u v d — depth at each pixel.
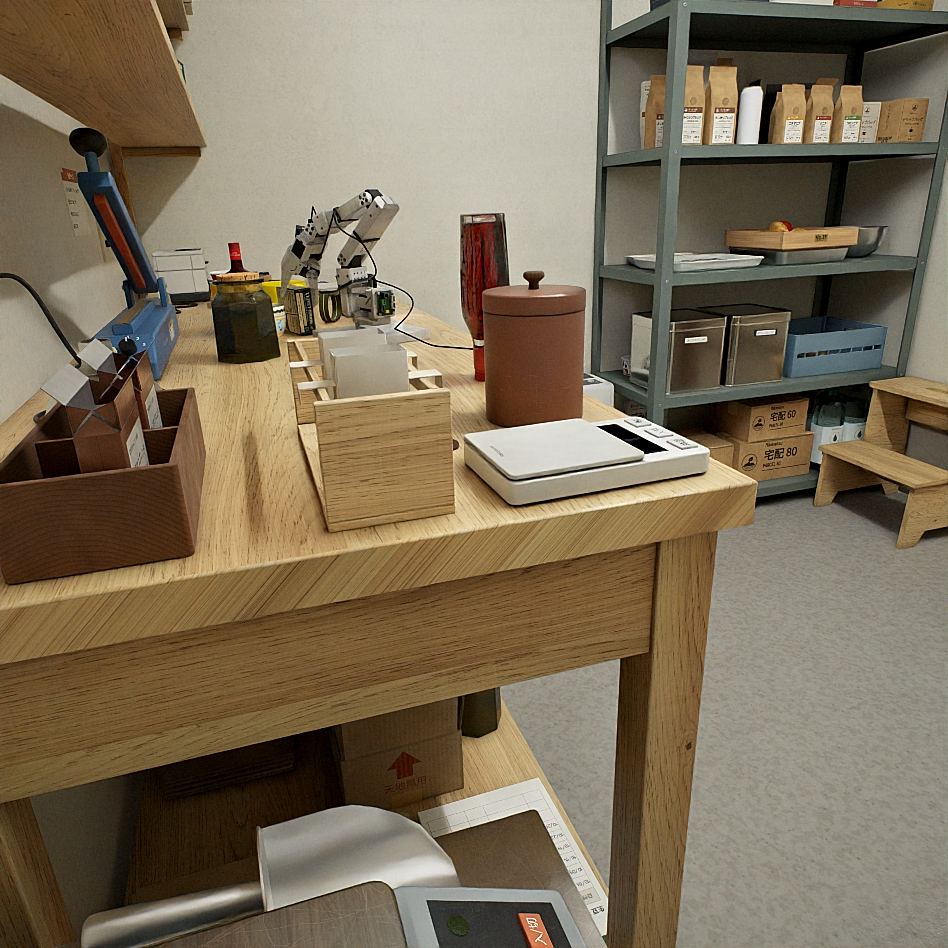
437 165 2.261
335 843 0.534
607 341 2.655
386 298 1.218
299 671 0.552
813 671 1.695
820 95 2.184
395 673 0.580
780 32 2.311
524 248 2.438
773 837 1.260
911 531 2.242
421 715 1.080
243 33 1.986
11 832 0.532
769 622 1.895
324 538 0.521
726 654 1.769
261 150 2.096
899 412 2.547
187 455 0.544
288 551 0.503
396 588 0.524
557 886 0.524
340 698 0.572
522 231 2.416
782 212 2.699
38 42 0.771
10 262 0.990
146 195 2.045
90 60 0.867
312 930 0.389
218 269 2.167
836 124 2.234
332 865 0.530
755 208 2.658
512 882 0.529
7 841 0.523
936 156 2.329
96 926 0.433
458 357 1.128
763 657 1.753
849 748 1.456
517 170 2.343
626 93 2.368
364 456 0.517
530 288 0.747
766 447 2.558
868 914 1.120
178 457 0.490
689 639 0.661
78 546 0.473
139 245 1.183
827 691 1.625
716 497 0.589
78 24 0.705
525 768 1.208
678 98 1.963
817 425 2.635
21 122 1.146
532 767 1.209
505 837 0.566
